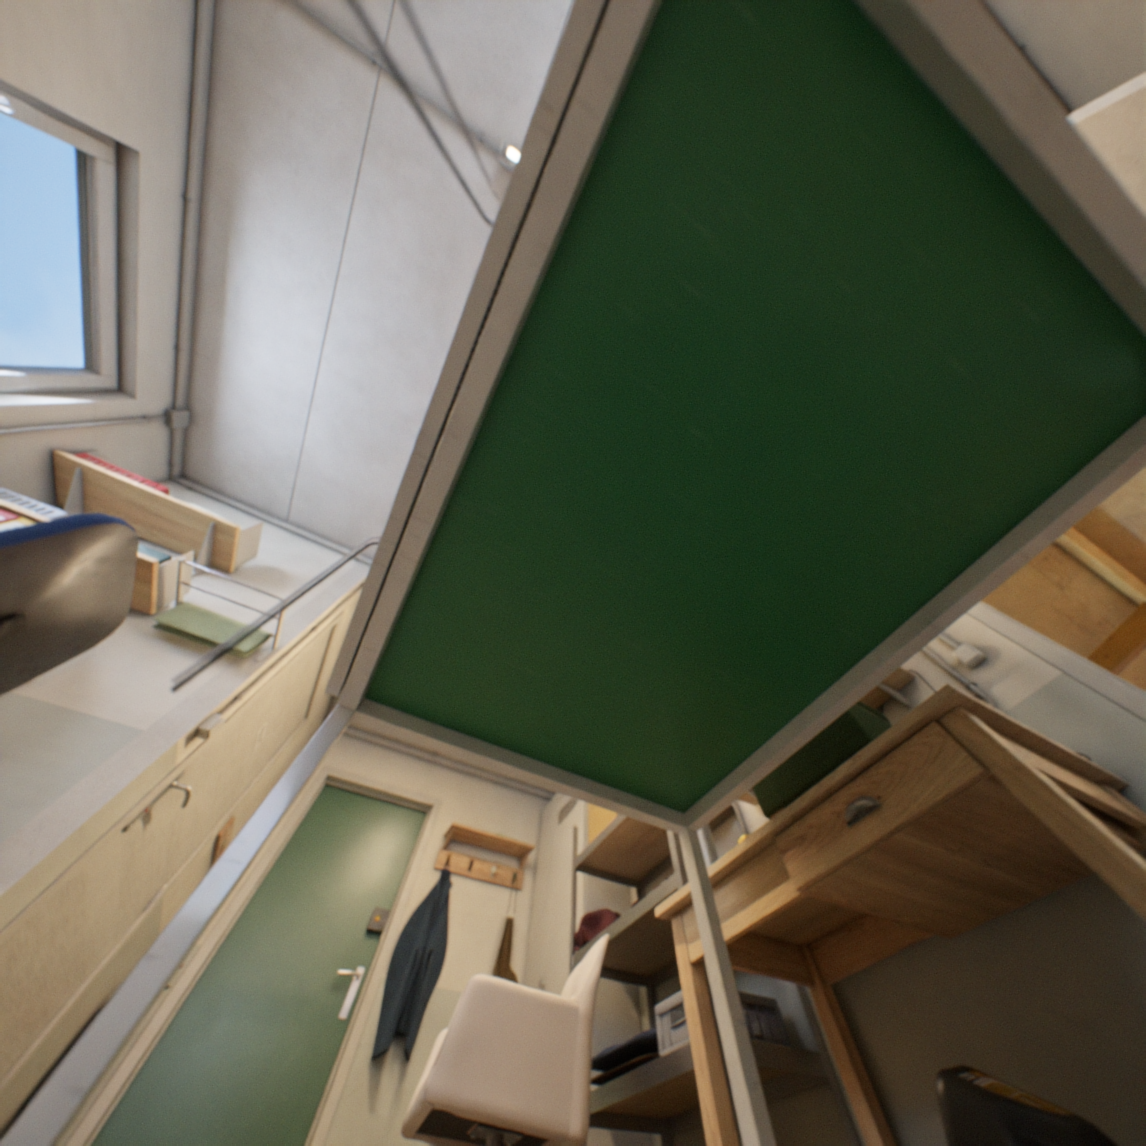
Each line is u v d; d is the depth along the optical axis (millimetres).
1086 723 1060
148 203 1485
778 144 473
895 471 661
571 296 542
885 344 573
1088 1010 872
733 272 531
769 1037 1261
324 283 1781
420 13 1414
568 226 507
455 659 842
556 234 480
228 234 1697
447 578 748
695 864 996
